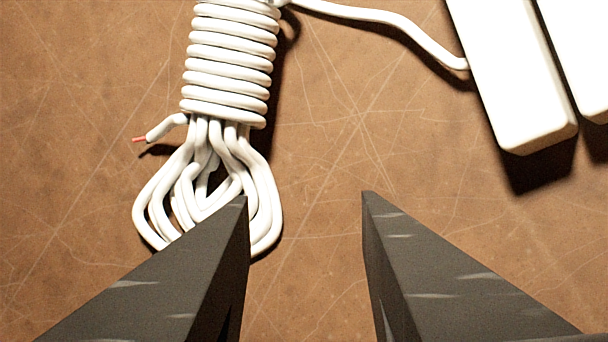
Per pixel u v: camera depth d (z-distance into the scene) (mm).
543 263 264
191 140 278
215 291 187
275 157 285
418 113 277
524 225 267
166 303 177
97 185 297
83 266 295
